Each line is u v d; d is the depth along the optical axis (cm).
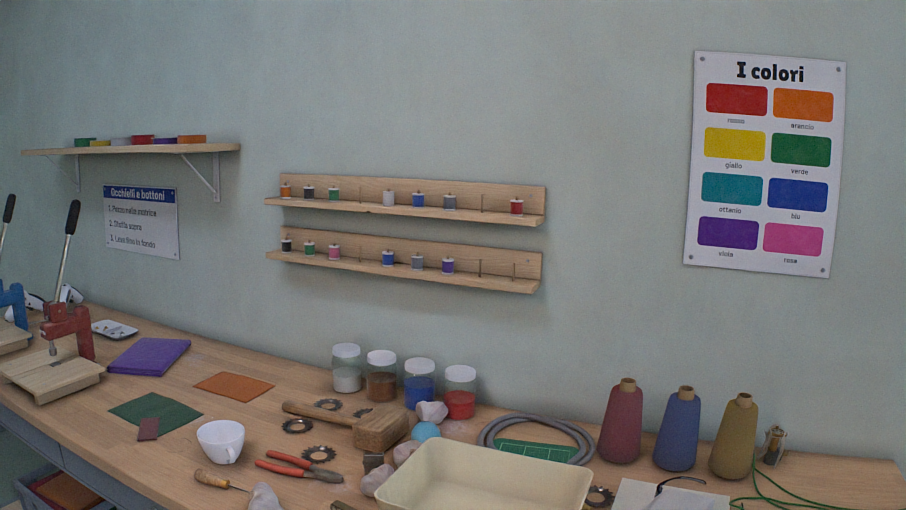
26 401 112.2
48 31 186.3
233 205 154.5
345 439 113.1
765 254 102.0
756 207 101.5
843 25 88.9
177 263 168.4
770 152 98.7
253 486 93.5
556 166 117.1
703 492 92.7
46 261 206.5
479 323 129.7
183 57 155.2
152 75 161.9
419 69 125.8
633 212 112.2
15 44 199.4
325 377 143.9
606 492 94.5
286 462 102.6
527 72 116.3
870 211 92.4
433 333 134.8
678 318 111.5
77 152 153.6
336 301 144.8
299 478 97.5
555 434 117.3
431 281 124.6
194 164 158.8
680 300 110.8
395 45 127.3
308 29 136.0
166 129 162.1
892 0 83.8
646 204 110.8
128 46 165.5
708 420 111.6
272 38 140.9
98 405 116.1
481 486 95.7
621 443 103.1
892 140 88.6
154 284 175.1
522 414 121.9
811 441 102.6
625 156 111.1
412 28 124.9
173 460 98.5
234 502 88.0
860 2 86.6
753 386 106.7
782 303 102.3
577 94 112.9
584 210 116.2
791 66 94.3
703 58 100.9
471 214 118.3
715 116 102.1
